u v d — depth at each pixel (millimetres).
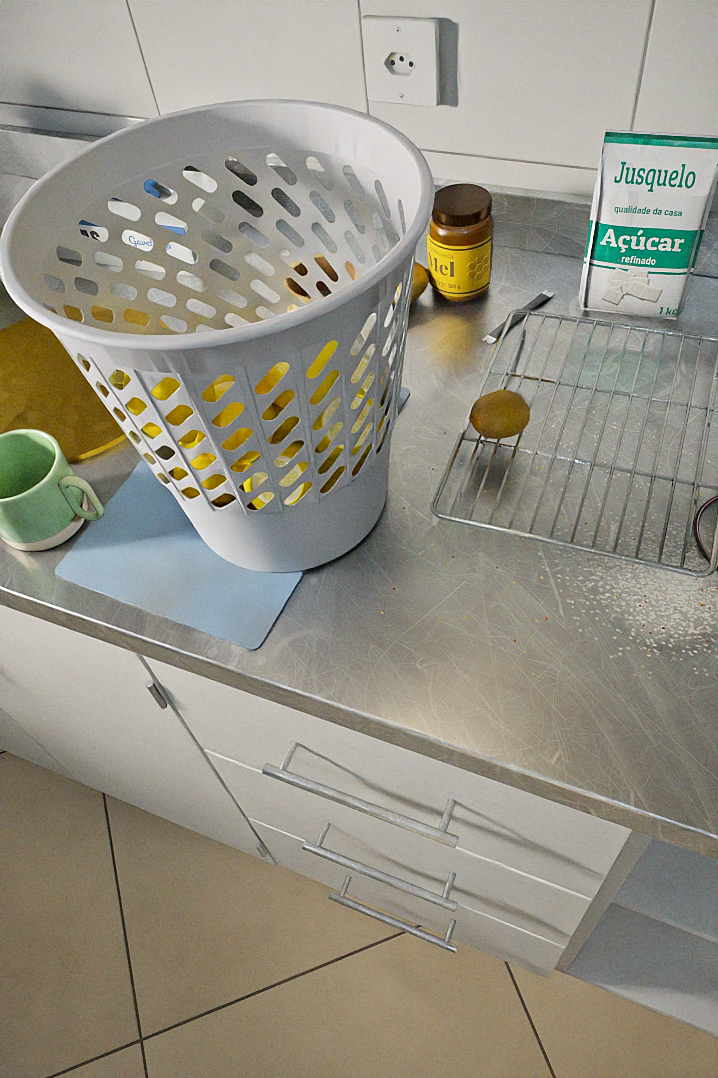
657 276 828
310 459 570
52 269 573
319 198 1027
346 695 636
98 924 1407
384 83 880
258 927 1379
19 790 1572
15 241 531
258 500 625
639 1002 1158
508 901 922
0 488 769
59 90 1077
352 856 1056
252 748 846
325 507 639
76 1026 1314
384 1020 1278
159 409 515
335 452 621
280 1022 1290
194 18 925
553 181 908
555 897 835
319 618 682
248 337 443
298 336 467
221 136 626
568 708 612
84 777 1393
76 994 1343
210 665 670
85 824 1518
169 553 737
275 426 528
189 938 1379
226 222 671
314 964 1336
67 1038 1305
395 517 740
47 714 1112
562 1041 1238
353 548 724
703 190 753
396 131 561
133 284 657
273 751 824
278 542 663
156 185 1015
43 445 752
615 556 669
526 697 621
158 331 694
